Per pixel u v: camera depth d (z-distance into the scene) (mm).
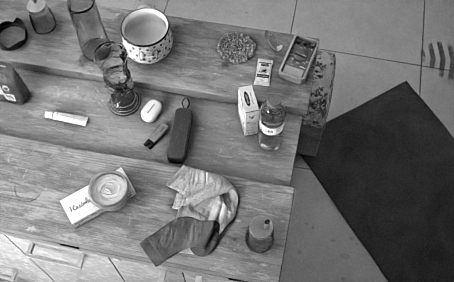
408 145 2444
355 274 2205
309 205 2335
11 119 1603
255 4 2800
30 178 1483
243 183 1469
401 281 2185
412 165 2402
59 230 1420
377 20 2747
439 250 2236
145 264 1442
